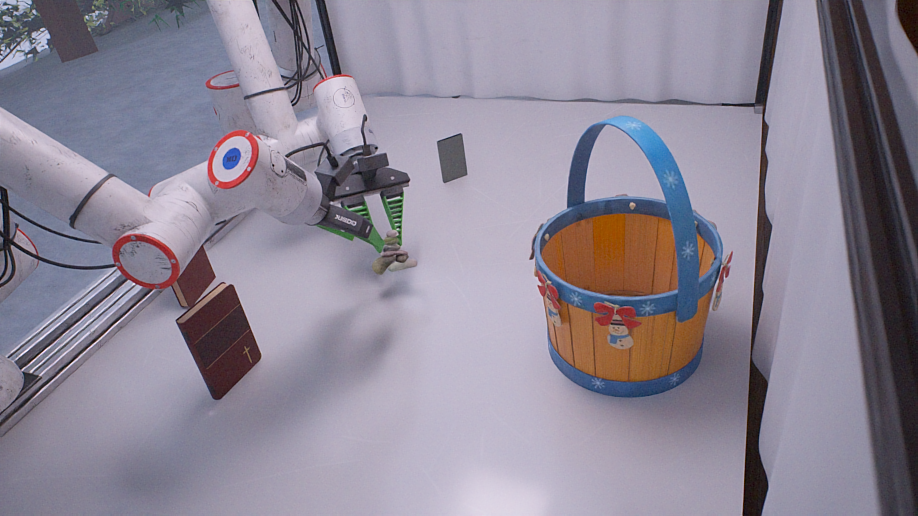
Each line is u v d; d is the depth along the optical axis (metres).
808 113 0.752
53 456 1.002
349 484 0.897
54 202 0.767
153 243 0.780
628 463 0.871
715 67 1.653
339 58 2.014
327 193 0.991
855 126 0.275
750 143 1.516
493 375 1.028
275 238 1.432
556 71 1.797
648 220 1.049
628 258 1.098
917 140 0.308
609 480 0.854
